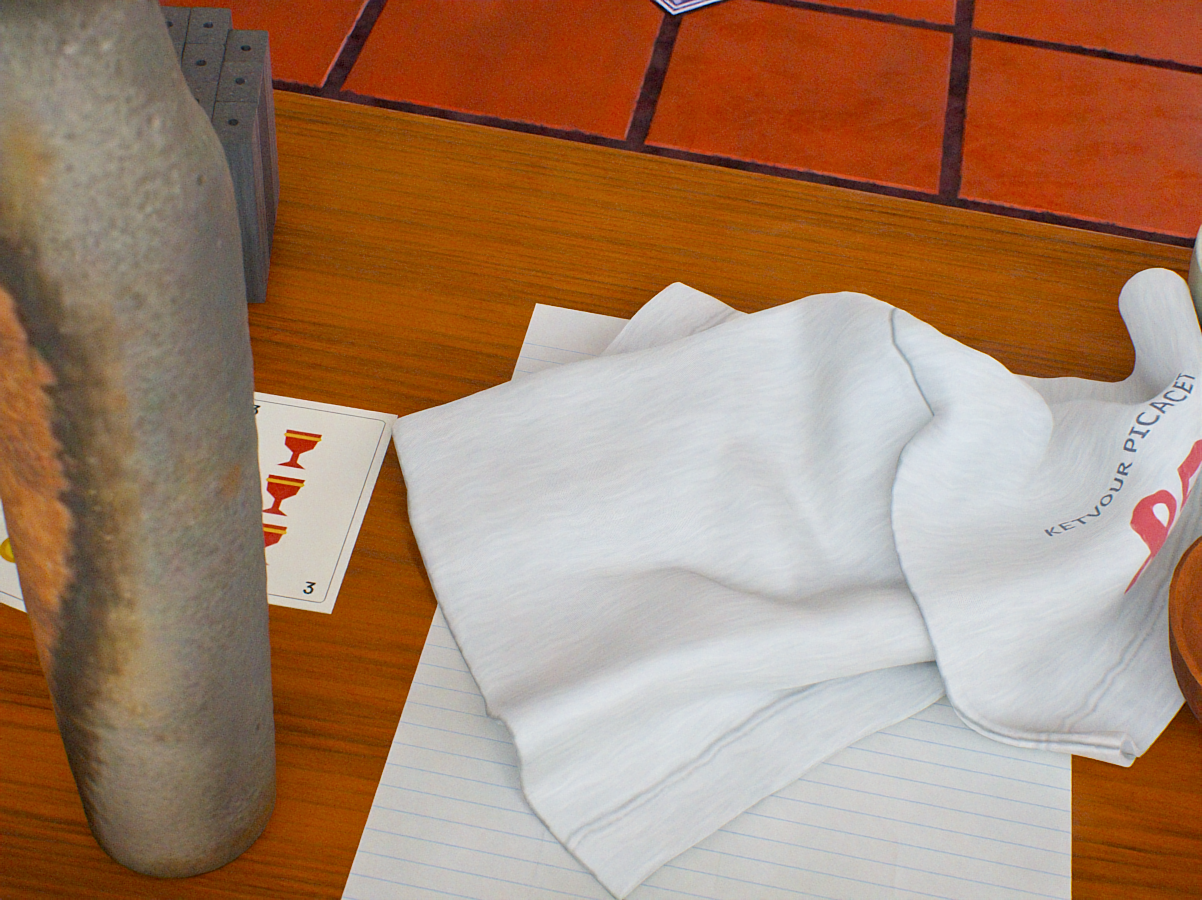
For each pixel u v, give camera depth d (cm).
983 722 55.1
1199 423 58.5
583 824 53.0
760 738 55.6
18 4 31.6
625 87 210.5
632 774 54.3
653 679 52.9
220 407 39.6
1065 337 70.7
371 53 211.7
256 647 46.6
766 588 59.1
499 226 73.1
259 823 52.0
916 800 55.0
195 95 64.6
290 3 218.0
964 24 226.1
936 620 55.2
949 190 201.5
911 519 57.8
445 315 69.0
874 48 220.1
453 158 76.0
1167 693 57.9
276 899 51.1
